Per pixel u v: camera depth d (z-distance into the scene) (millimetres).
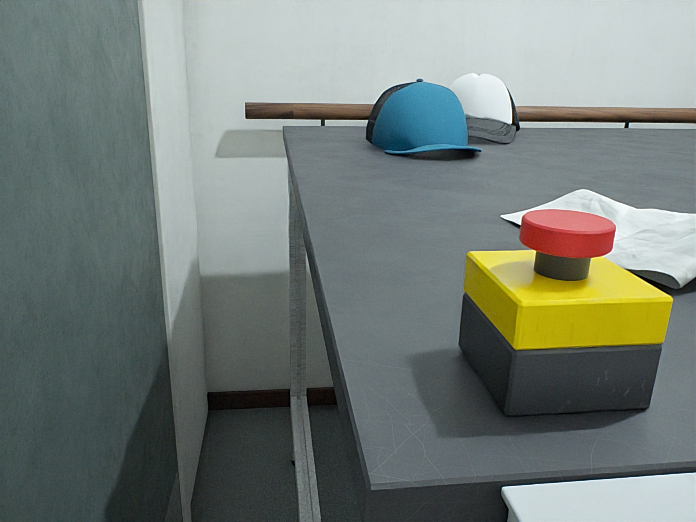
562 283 256
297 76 1554
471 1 1543
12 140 482
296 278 1424
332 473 1569
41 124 542
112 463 750
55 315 568
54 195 571
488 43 1582
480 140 1159
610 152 1036
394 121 970
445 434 240
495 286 260
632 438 240
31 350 512
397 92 979
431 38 1561
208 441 1688
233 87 1545
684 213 575
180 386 1338
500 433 242
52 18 574
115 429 766
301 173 784
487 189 709
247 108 1485
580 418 253
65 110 605
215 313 1746
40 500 525
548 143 1136
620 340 246
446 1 1535
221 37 1502
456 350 310
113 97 785
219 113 1562
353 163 868
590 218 264
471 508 219
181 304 1372
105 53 751
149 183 997
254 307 1754
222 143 1588
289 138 1128
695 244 403
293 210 1358
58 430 570
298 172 790
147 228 975
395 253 465
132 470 849
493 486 217
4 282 464
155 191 1038
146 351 952
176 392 1174
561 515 202
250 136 1591
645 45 1632
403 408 258
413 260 450
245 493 1490
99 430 699
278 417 1809
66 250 601
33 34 528
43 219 543
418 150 918
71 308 612
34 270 521
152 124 1001
